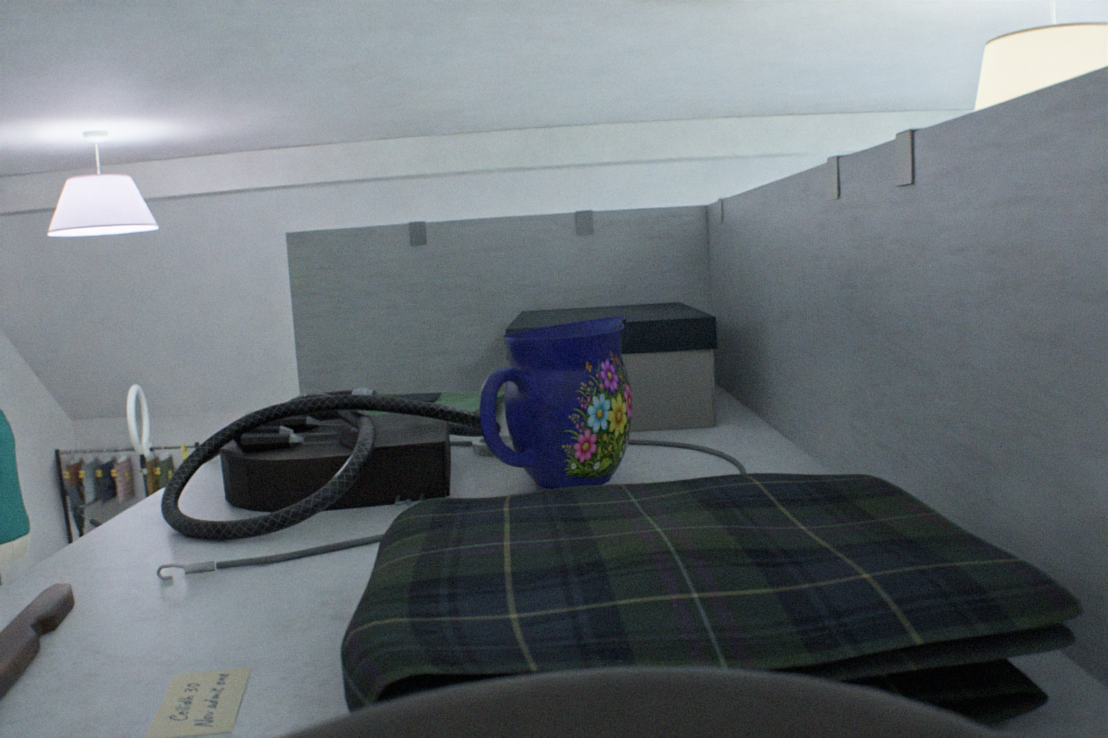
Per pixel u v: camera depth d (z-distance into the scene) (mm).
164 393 4983
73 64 1990
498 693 158
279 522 609
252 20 1802
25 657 407
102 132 2871
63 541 4968
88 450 4876
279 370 4862
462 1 1800
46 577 547
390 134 3551
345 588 510
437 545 404
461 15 1905
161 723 353
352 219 4032
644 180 3925
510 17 1949
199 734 343
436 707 154
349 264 1218
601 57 2411
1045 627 308
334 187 3880
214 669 406
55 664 414
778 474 501
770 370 899
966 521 460
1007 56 1641
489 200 3981
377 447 687
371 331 1230
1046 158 358
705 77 2767
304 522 653
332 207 3970
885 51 2465
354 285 1222
